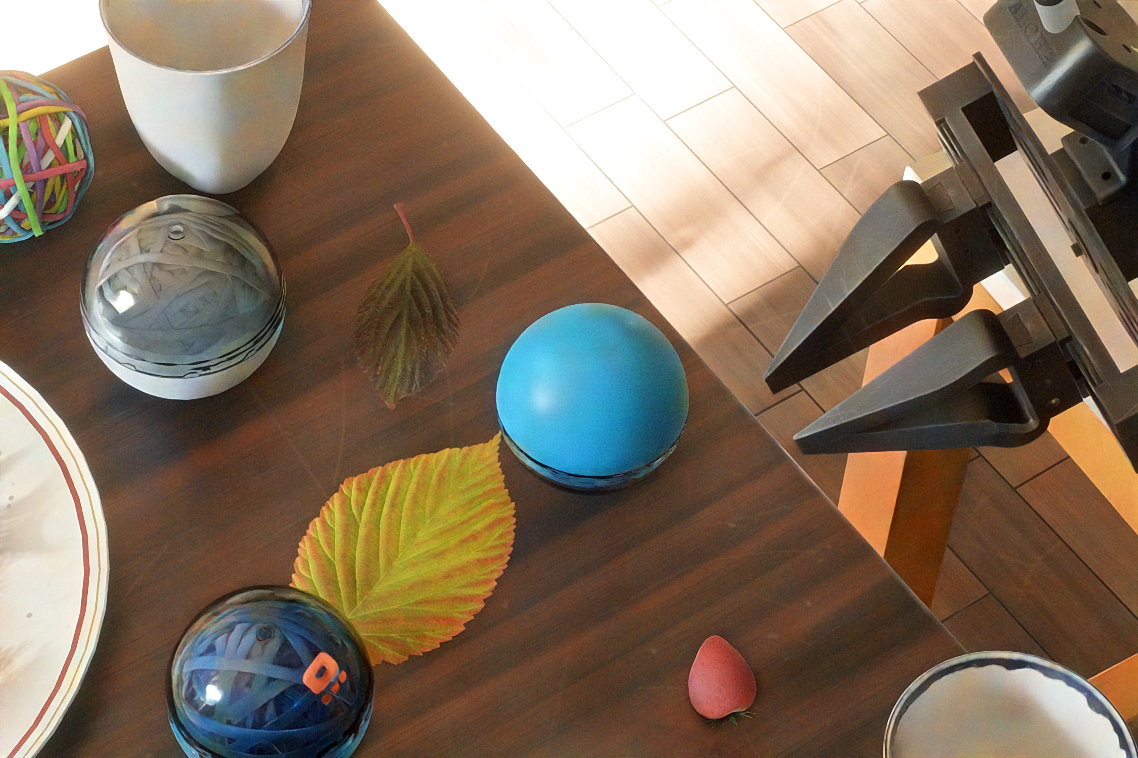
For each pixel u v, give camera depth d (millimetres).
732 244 2119
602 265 1106
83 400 1055
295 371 1068
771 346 2060
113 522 1022
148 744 966
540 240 1112
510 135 2178
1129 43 831
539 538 1025
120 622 996
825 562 1023
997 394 910
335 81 1161
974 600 1930
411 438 1050
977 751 926
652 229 2125
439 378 1068
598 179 2154
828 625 1007
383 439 1050
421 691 983
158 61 1113
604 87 2213
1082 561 1953
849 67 2237
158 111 1060
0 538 1004
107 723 971
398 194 1124
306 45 1173
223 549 1017
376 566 1012
